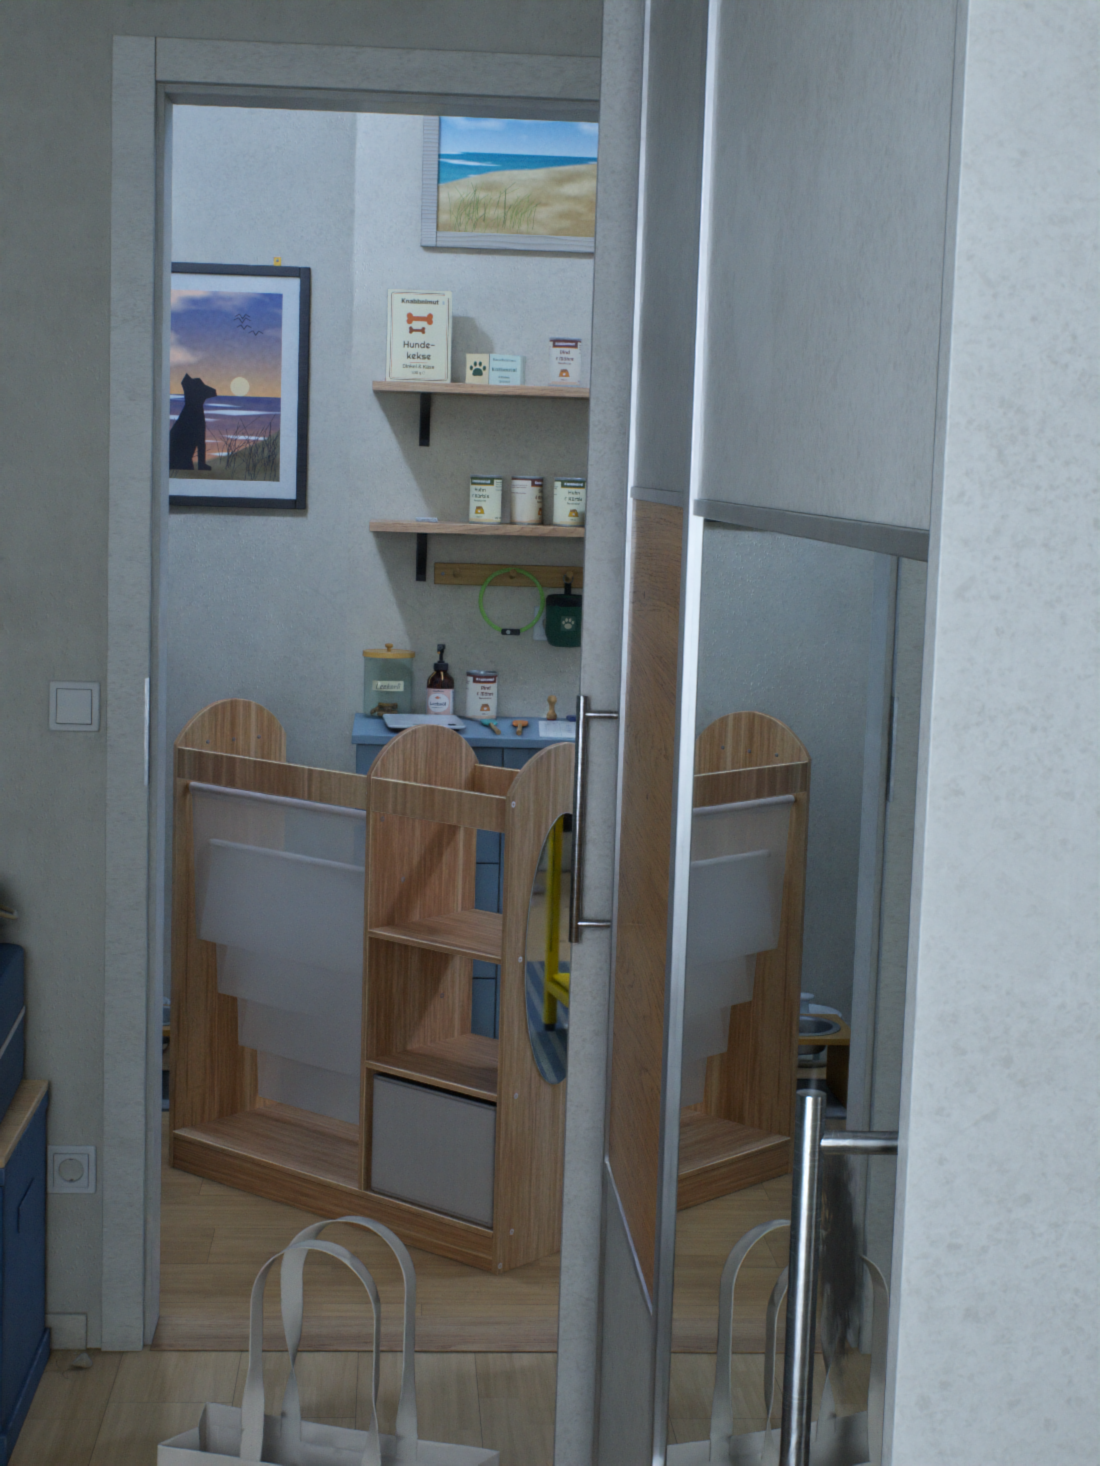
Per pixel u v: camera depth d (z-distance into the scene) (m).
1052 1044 0.856
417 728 4.262
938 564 0.832
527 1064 4.077
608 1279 2.399
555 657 5.287
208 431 5.472
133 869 3.577
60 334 3.484
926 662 0.847
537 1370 3.650
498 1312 3.893
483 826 4.012
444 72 3.460
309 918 4.373
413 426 5.200
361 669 5.260
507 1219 4.077
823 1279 1.077
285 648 5.561
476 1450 2.501
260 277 5.436
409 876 4.287
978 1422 0.873
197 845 4.555
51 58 3.433
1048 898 0.849
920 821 0.850
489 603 5.261
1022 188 0.816
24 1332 3.422
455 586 5.251
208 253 5.433
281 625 5.553
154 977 3.626
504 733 4.963
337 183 5.433
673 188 2.050
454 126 5.112
